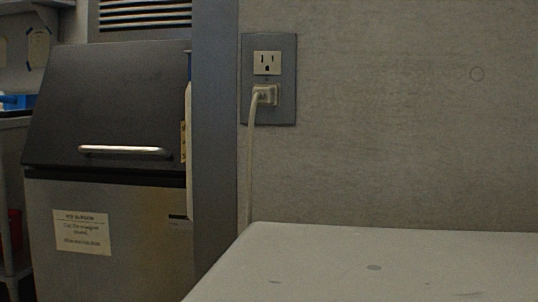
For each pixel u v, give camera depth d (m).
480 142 0.569
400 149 0.589
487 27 0.548
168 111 1.349
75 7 2.217
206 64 0.616
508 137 0.562
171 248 1.349
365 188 0.604
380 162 0.596
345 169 0.605
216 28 0.607
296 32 0.592
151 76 1.398
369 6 0.571
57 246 1.424
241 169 0.629
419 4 0.559
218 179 0.635
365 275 0.365
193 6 0.609
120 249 1.381
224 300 0.319
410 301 0.316
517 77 0.550
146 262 1.371
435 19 0.559
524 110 0.554
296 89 0.602
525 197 0.568
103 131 1.363
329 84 0.594
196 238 0.653
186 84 1.368
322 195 0.615
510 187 0.570
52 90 1.447
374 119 0.590
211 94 0.621
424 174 0.588
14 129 1.897
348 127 0.597
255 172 0.627
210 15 0.606
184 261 1.347
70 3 2.161
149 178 1.326
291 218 0.627
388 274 0.366
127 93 1.392
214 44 0.611
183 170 1.282
